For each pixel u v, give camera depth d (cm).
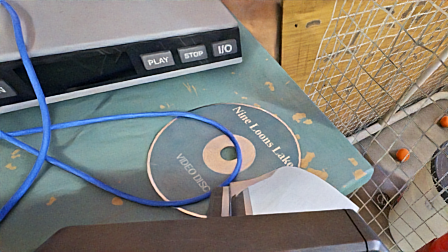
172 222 8.3
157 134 22.0
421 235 94.4
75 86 20.9
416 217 92.8
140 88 24.3
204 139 22.7
